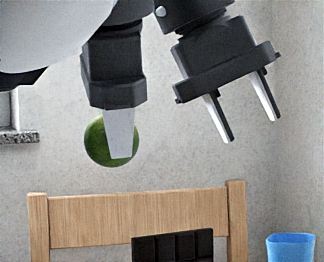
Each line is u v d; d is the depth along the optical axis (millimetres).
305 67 1560
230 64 946
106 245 1490
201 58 944
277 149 1701
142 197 1498
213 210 1527
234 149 1685
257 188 1706
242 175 1694
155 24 1618
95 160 872
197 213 1521
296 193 1627
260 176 1705
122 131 840
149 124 1631
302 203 1604
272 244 1140
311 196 1566
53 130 1580
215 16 946
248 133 1690
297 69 1592
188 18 927
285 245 1133
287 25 1622
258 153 1700
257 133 1696
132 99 803
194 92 942
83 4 541
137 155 1630
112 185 1621
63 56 582
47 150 1580
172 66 1635
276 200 1719
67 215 1471
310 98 1548
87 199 1478
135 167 1631
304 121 1577
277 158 1703
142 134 1629
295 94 1607
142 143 1631
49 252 1462
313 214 1562
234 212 1528
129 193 1494
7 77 563
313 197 1558
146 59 1619
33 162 1575
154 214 1504
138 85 804
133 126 840
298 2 1570
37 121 1571
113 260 1634
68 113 1586
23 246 1582
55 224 1468
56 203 1466
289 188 1656
